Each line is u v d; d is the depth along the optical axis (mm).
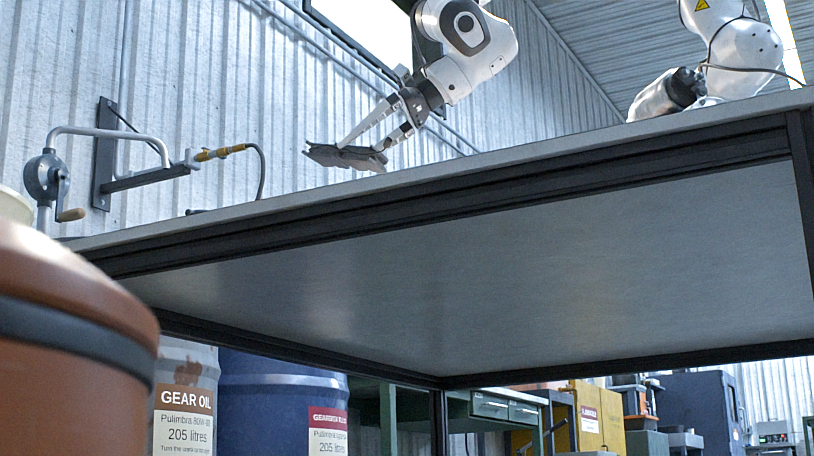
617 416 6543
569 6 8141
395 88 5208
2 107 2831
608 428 6299
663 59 9129
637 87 9754
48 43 3041
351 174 4734
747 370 11433
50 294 213
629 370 2629
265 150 4046
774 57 1567
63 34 3099
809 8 8198
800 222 1375
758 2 8088
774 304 1967
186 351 2318
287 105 4287
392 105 1749
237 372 2765
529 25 7837
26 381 206
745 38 1572
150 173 3013
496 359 2591
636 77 9507
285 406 2759
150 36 3508
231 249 1289
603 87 9755
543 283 1713
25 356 207
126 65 3262
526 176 1106
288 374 2790
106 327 242
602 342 2368
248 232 1294
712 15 1657
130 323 251
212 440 2386
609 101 10020
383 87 5217
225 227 1304
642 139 1042
